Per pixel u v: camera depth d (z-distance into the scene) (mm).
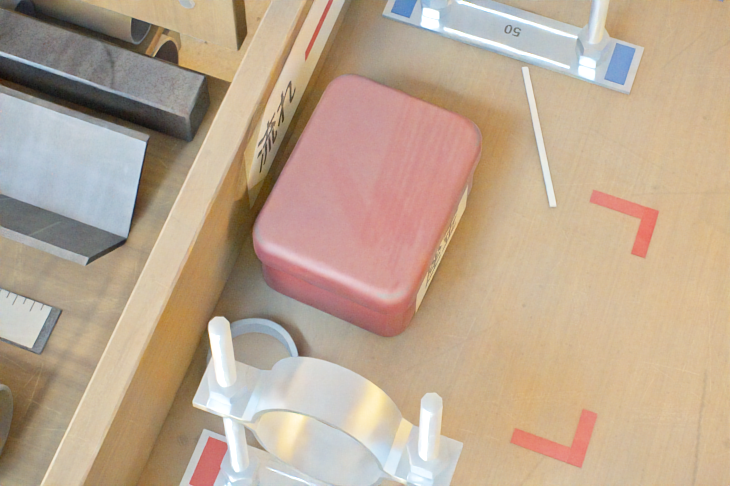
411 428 720
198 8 885
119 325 764
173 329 795
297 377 702
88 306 849
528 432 826
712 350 848
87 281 857
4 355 835
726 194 895
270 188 897
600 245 879
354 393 698
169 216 794
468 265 873
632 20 954
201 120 903
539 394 836
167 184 886
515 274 870
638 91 929
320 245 821
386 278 812
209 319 854
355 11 957
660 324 856
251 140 831
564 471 815
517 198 894
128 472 790
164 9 897
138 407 775
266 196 889
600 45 921
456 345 850
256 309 860
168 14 900
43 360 834
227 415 724
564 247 879
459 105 924
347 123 858
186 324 815
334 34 941
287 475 812
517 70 936
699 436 825
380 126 857
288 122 892
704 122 918
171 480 813
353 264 816
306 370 702
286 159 906
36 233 834
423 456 701
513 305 861
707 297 864
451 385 838
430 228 826
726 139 913
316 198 835
